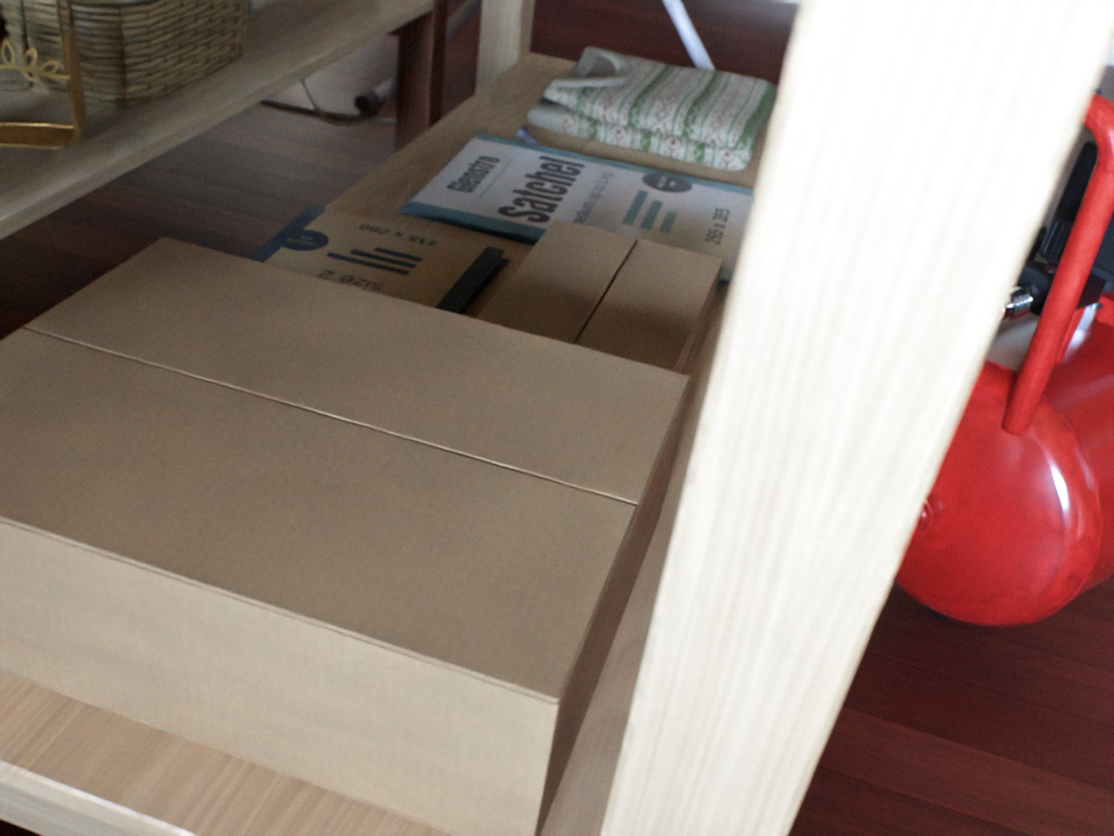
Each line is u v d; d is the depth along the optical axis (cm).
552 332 82.7
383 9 159.0
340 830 54.7
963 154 24.4
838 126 24.9
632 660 66.5
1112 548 87.1
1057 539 84.7
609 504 59.0
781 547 31.8
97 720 58.4
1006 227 25.0
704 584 33.4
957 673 99.8
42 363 63.6
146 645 54.6
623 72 147.3
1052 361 80.2
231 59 130.8
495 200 118.7
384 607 50.6
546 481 60.0
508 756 50.4
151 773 56.1
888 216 25.7
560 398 67.0
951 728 94.2
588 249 95.4
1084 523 83.8
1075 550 84.6
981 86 23.6
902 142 24.7
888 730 93.2
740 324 28.4
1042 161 24.0
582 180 126.3
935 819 86.2
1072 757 93.1
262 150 181.6
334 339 69.6
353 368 67.1
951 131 24.2
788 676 34.4
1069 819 87.7
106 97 114.0
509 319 83.5
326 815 55.3
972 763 91.3
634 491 60.2
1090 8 22.2
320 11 154.3
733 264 112.6
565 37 259.9
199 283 73.5
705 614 34.1
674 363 81.0
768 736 36.1
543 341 72.5
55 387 61.8
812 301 27.4
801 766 36.4
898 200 25.4
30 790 56.0
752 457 30.4
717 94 144.3
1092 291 85.6
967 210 25.0
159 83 117.2
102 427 59.3
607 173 129.0
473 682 48.4
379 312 73.1
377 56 230.7
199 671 54.4
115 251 147.0
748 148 134.7
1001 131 23.9
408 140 182.6
